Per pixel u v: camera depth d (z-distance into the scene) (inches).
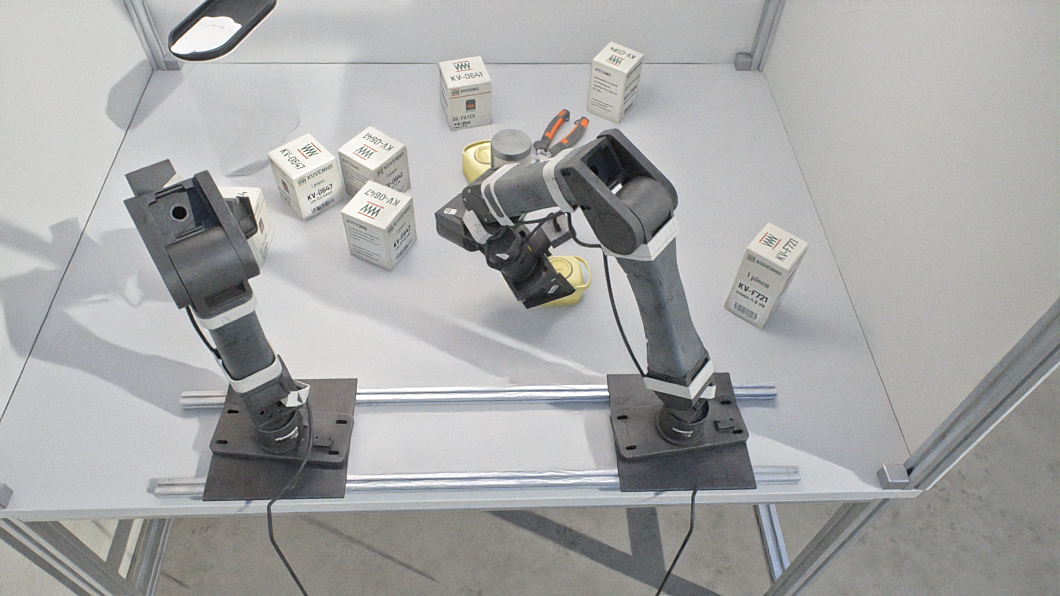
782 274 44.87
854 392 46.23
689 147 59.82
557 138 60.12
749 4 62.50
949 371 39.93
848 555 70.06
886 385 46.27
